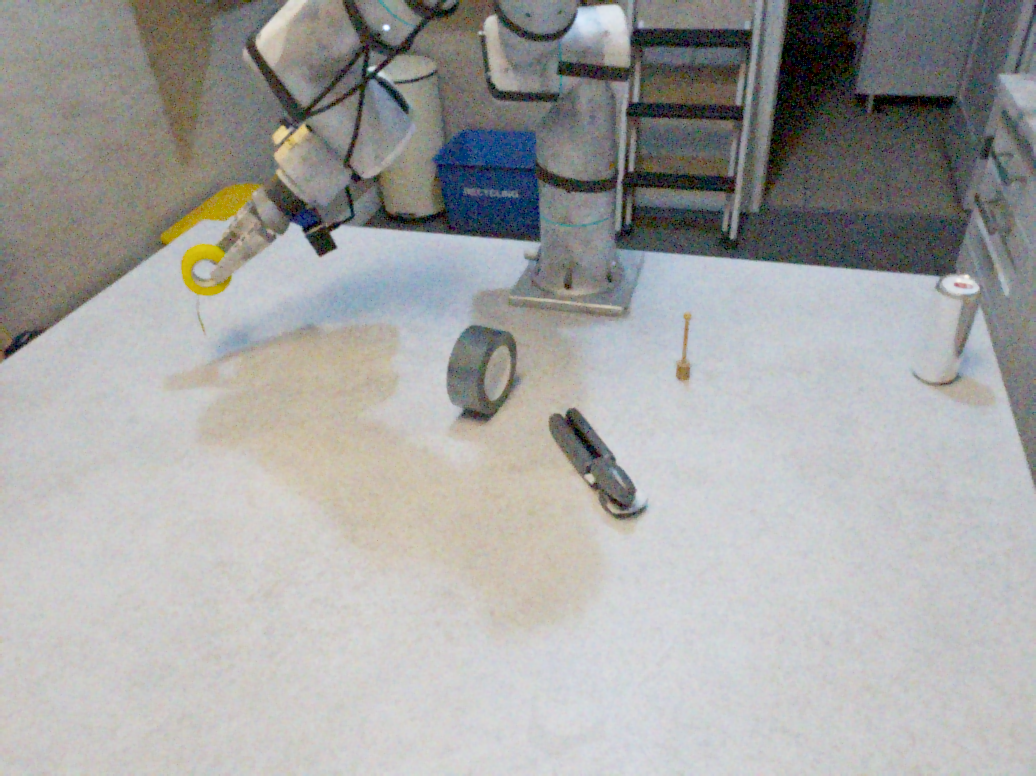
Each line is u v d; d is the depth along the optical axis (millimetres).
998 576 825
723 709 723
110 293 1438
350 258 1497
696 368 1150
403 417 1096
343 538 920
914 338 1180
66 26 1827
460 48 3131
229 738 727
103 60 1940
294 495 983
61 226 1880
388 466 1016
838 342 1183
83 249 1950
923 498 919
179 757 715
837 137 3811
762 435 1024
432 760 700
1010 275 1475
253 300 1387
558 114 1172
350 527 933
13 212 1754
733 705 725
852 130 3876
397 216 3302
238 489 997
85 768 712
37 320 1847
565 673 762
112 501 993
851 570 841
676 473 976
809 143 3769
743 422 1047
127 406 1154
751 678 746
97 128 1947
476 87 3207
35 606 864
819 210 3171
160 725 742
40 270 1839
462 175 3040
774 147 3753
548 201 1241
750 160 3063
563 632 799
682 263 1408
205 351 1262
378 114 983
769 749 691
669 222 3165
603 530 907
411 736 719
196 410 1137
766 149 3084
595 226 1249
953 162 3395
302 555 902
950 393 1071
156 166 2153
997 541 862
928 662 749
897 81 3929
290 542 919
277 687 767
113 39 1962
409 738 717
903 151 3623
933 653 757
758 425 1040
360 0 830
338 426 1088
